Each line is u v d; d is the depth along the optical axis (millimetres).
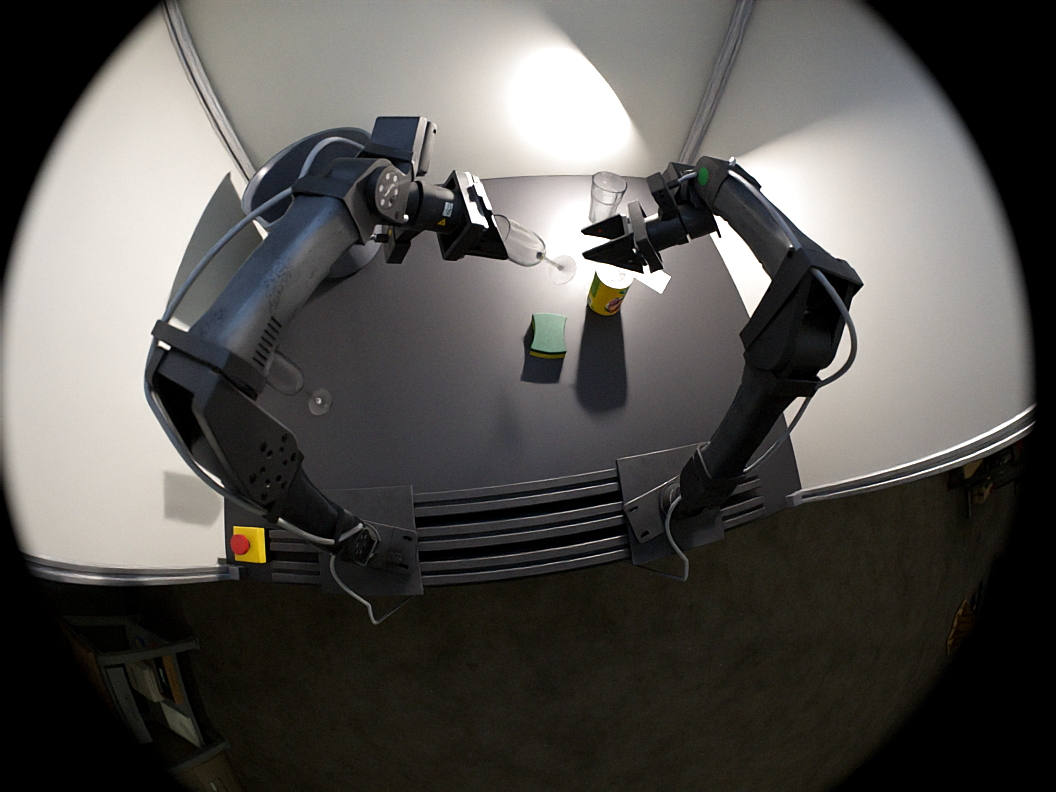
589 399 684
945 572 1121
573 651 1247
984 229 122
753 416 335
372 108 637
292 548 528
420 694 1150
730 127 637
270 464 220
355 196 248
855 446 464
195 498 495
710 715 1072
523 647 1254
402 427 658
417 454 640
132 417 364
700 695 1125
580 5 448
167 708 699
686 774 924
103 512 261
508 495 586
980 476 1005
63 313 207
